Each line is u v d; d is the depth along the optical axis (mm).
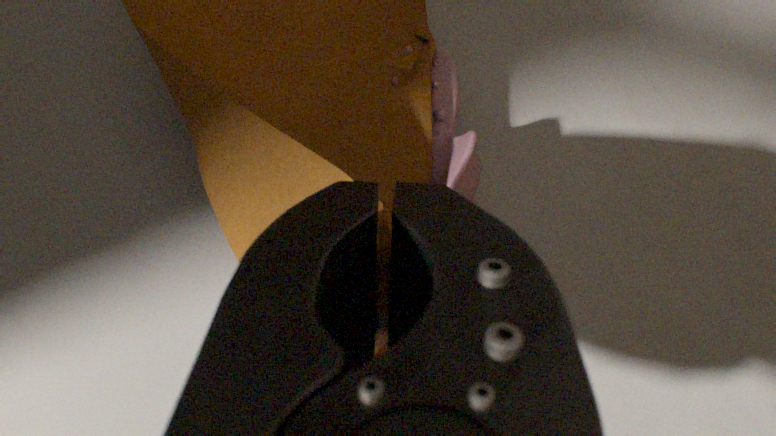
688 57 256
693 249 245
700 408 236
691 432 234
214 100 172
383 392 80
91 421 241
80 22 266
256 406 78
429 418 77
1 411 242
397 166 214
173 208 253
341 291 125
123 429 240
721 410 235
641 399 237
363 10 239
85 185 255
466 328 92
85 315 247
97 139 258
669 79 255
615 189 249
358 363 150
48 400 243
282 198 185
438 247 114
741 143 250
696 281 243
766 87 254
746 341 239
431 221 126
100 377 243
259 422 75
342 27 238
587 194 249
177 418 75
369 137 218
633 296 243
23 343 246
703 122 252
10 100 262
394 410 78
